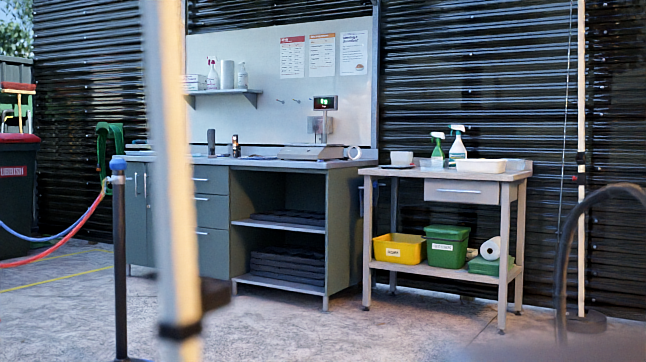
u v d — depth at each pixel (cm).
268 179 415.4
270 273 383.0
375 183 379.2
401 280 434.7
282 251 394.8
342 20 406.4
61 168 629.3
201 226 392.0
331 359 279.2
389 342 303.0
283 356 282.4
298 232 430.8
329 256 348.2
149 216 416.1
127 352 260.1
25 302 368.5
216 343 299.3
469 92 370.2
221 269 385.4
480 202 318.2
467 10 369.6
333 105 384.2
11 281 420.5
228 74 442.6
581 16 313.7
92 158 558.0
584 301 345.3
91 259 497.6
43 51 589.4
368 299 356.5
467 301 380.3
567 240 188.5
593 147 338.6
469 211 377.5
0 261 486.3
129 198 425.3
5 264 211.4
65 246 554.5
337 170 351.8
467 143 374.7
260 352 287.4
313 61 419.8
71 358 277.1
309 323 332.8
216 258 387.0
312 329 322.4
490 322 339.0
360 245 383.0
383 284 422.5
